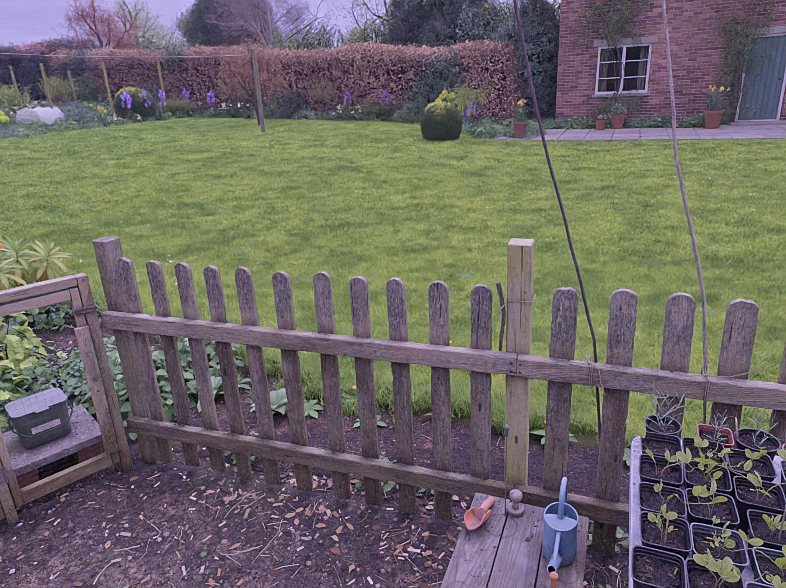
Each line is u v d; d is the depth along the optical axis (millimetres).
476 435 2073
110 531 2321
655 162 10122
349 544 2186
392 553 2135
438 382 2051
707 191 7612
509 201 7733
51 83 21275
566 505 1529
